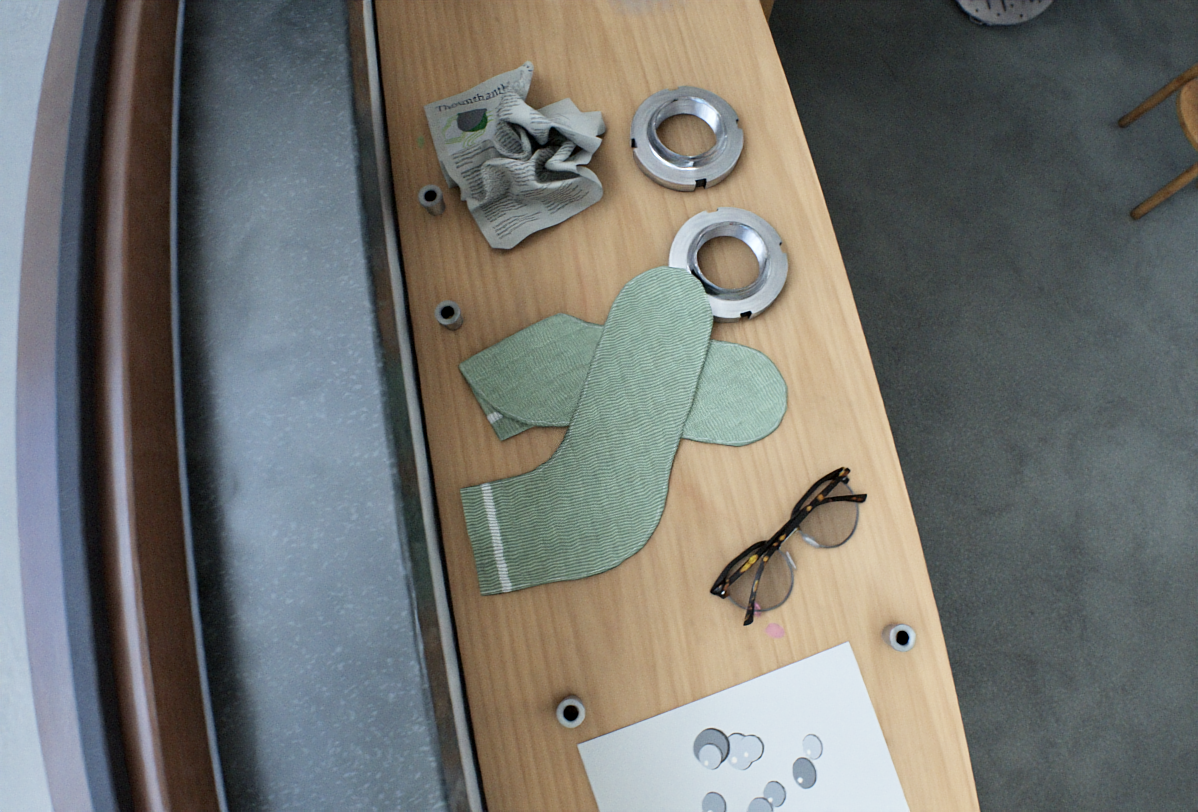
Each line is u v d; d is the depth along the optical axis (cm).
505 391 49.0
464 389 49.9
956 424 130.8
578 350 49.9
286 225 33.5
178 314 32.6
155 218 31.9
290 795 28.1
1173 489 128.7
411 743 28.7
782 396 49.7
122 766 24.2
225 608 29.7
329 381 31.9
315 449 31.3
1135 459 129.9
